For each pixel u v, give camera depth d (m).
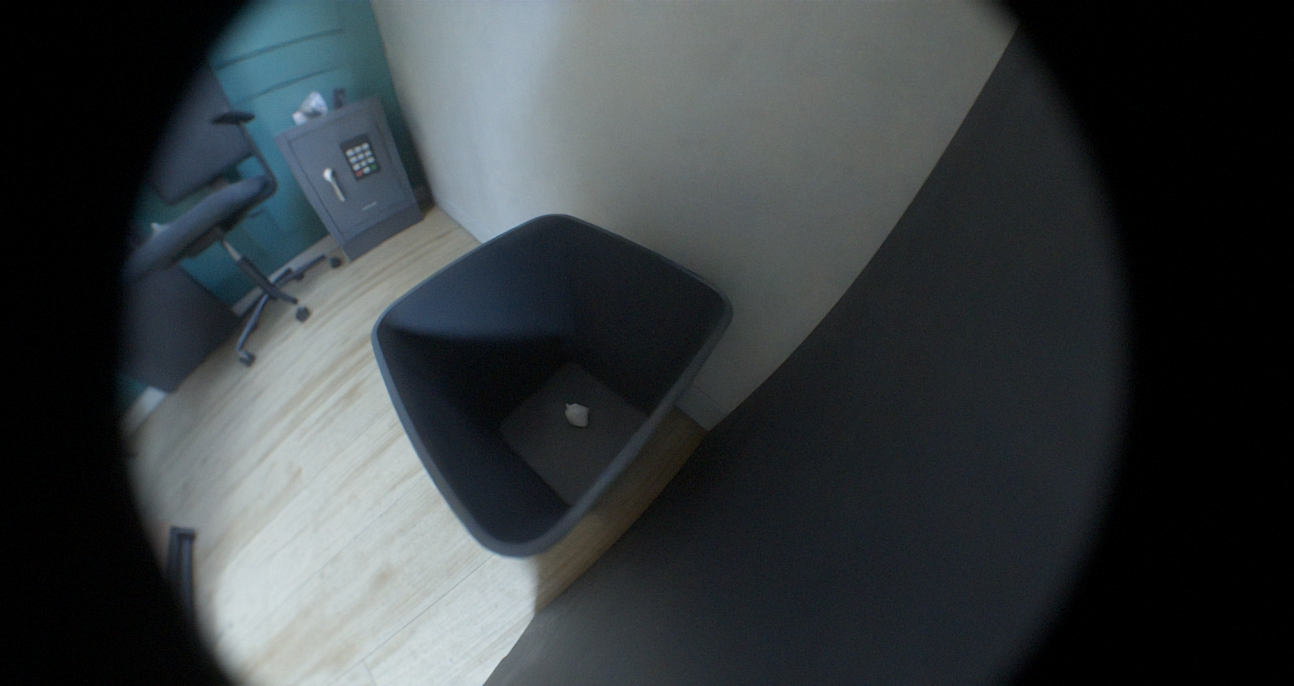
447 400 0.247
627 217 0.277
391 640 0.151
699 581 0.073
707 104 0.136
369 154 0.506
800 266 0.173
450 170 0.597
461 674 0.151
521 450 0.385
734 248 0.210
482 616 0.218
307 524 0.206
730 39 0.088
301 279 0.627
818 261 0.159
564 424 0.420
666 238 0.259
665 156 0.193
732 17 0.076
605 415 0.436
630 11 0.101
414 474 0.328
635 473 0.385
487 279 0.248
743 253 0.207
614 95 0.174
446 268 0.199
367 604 0.172
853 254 0.133
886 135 0.072
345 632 0.127
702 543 0.101
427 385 0.210
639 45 0.123
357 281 0.621
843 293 0.156
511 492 0.184
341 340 0.467
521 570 0.274
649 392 0.386
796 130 0.110
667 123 0.168
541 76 0.197
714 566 0.075
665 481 0.379
